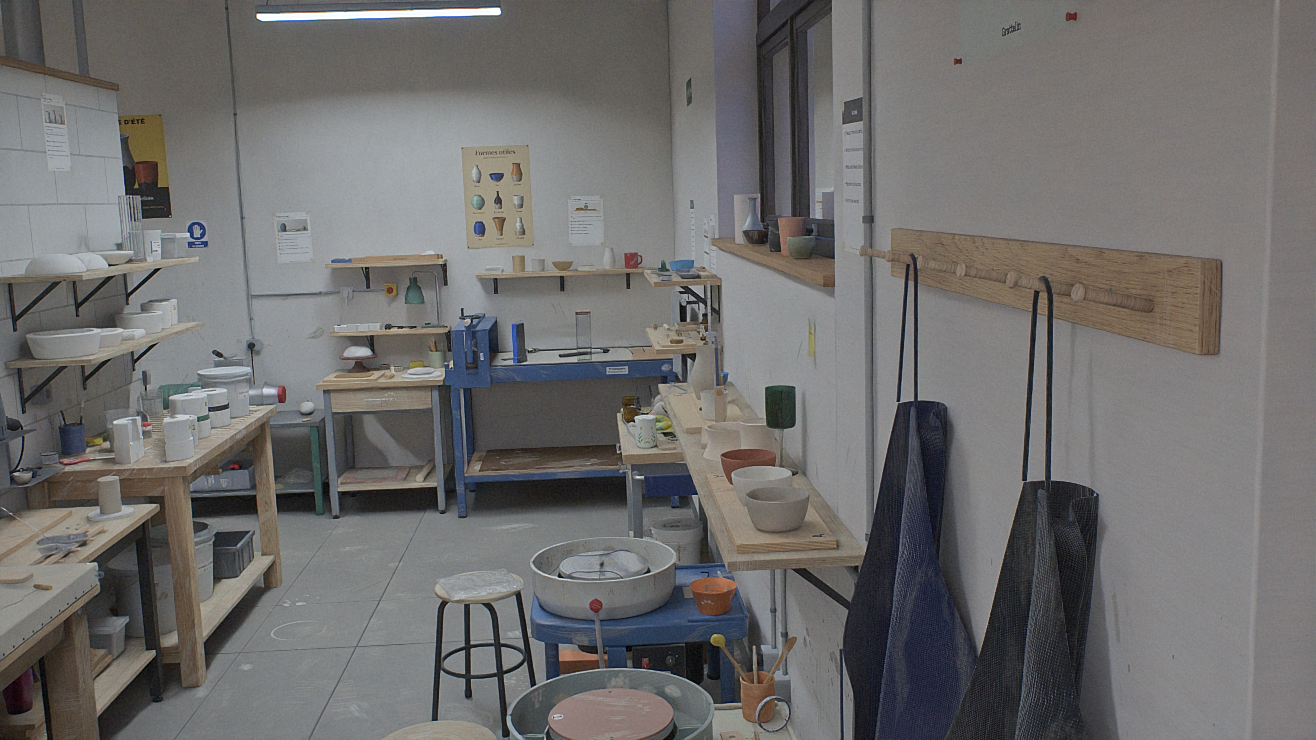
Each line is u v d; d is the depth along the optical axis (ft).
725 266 14.870
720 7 15.175
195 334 23.146
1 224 13.730
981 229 5.156
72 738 10.787
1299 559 3.115
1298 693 3.168
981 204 5.143
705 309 17.577
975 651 5.476
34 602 9.884
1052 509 4.235
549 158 23.057
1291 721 3.178
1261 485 3.082
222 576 16.935
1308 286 3.015
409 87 22.728
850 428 7.966
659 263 23.455
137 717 13.600
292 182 22.851
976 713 4.403
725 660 12.580
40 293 14.635
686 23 18.904
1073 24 4.097
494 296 23.365
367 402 21.665
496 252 23.250
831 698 9.025
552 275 22.783
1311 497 3.094
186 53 22.418
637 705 9.425
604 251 23.363
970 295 5.129
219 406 16.280
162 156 22.647
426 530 20.962
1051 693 3.947
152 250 16.634
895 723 5.715
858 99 7.342
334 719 13.372
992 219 5.011
